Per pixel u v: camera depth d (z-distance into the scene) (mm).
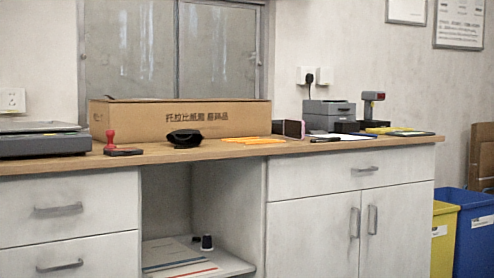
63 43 1912
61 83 1920
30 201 1357
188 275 1725
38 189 1365
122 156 1468
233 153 1644
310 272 1911
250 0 2395
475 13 3212
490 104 3408
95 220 1455
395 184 2125
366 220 2050
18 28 1825
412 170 2175
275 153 1734
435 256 2592
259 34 2478
